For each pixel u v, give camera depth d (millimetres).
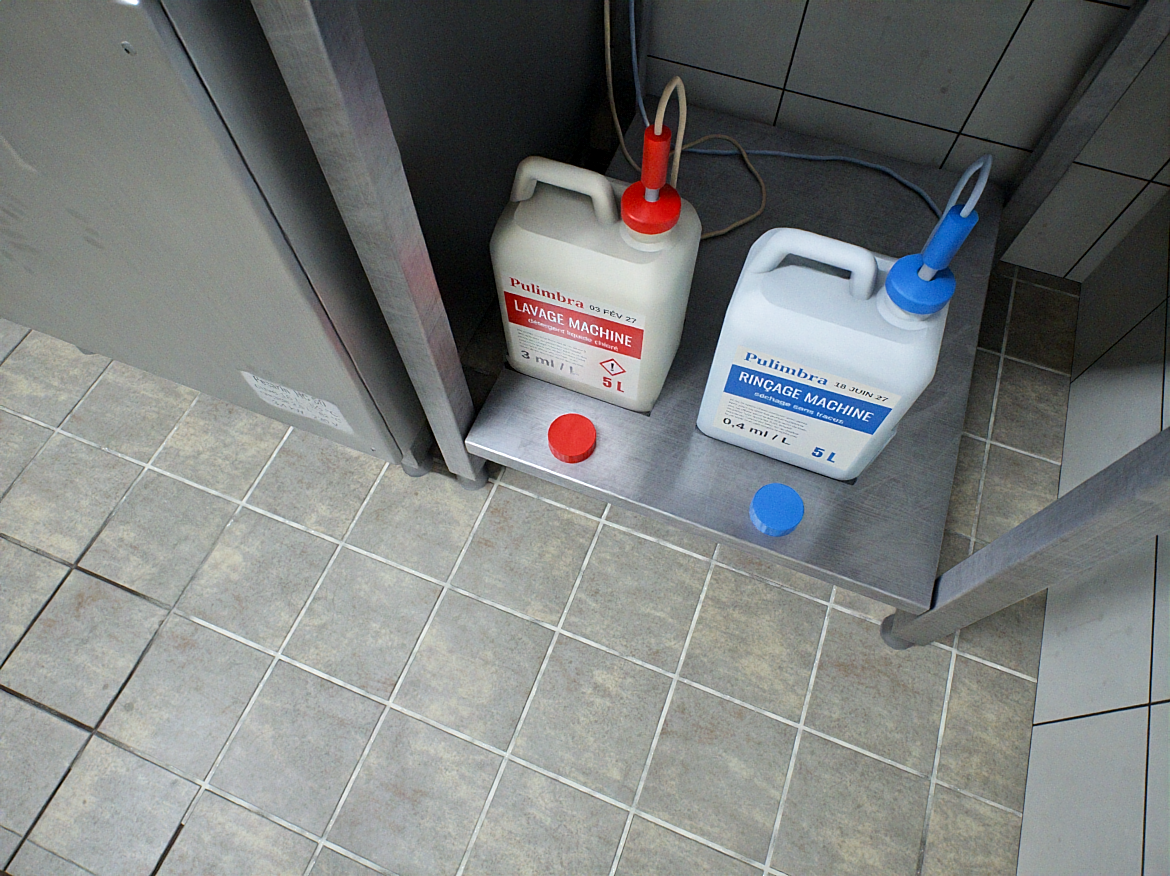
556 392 871
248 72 439
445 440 861
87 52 405
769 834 801
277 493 986
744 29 998
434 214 724
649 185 616
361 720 856
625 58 1027
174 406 1048
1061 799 750
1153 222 979
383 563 942
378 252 564
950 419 852
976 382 1061
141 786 825
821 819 807
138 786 825
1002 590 654
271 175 487
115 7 366
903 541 785
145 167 487
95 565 942
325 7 397
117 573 937
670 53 1069
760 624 904
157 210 533
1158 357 855
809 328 633
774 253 630
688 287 766
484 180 810
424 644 895
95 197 552
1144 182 971
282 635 901
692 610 912
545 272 686
